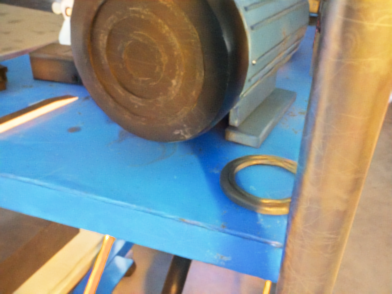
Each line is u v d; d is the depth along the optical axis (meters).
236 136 0.413
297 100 0.543
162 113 0.337
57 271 0.939
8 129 0.409
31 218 0.945
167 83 0.322
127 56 0.326
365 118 0.133
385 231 1.501
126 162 0.369
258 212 0.318
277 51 0.417
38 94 0.494
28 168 0.349
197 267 1.270
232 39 0.295
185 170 0.365
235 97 0.330
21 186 0.341
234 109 0.412
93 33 0.330
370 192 1.727
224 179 0.343
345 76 0.126
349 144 0.139
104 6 0.315
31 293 0.881
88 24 0.325
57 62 0.518
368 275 1.297
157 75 0.320
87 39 0.332
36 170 0.347
